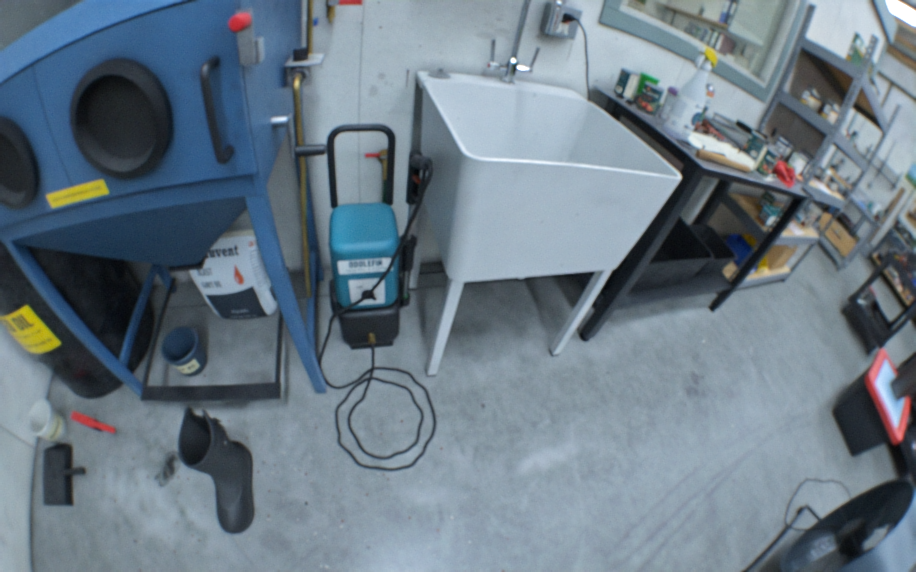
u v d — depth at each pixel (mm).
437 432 1072
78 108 250
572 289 1625
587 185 665
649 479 1019
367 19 777
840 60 736
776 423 1208
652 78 992
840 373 1506
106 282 783
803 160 1008
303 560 709
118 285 850
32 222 330
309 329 1030
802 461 1050
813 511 804
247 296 1130
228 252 1019
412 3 771
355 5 736
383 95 974
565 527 891
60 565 314
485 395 1191
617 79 1015
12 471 357
